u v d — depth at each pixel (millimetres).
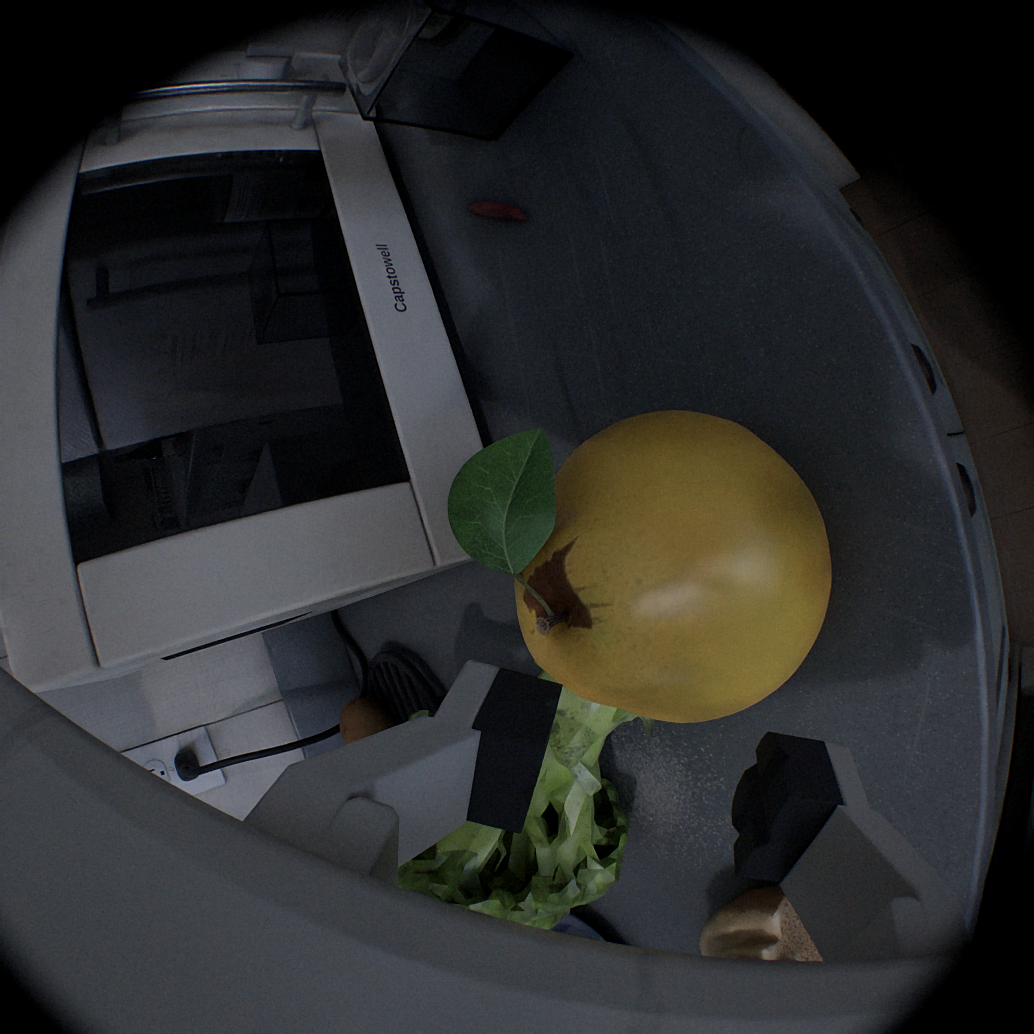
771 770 70
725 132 129
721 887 238
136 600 191
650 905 290
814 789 60
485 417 303
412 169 284
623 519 122
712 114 128
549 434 265
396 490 258
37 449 170
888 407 128
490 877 235
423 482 266
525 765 68
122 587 188
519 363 267
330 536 238
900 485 133
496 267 257
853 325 128
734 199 142
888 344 120
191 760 494
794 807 60
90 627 180
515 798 71
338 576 238
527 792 71
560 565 125
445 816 70
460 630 392
